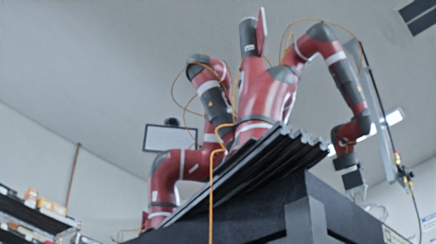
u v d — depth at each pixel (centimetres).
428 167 391.8
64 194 335.1
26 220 250.3
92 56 282.1
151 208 158.1
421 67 287.9
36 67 288.9
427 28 256.3
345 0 243.4
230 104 148.2
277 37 269.8
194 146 182.1
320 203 98.1
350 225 109.4
